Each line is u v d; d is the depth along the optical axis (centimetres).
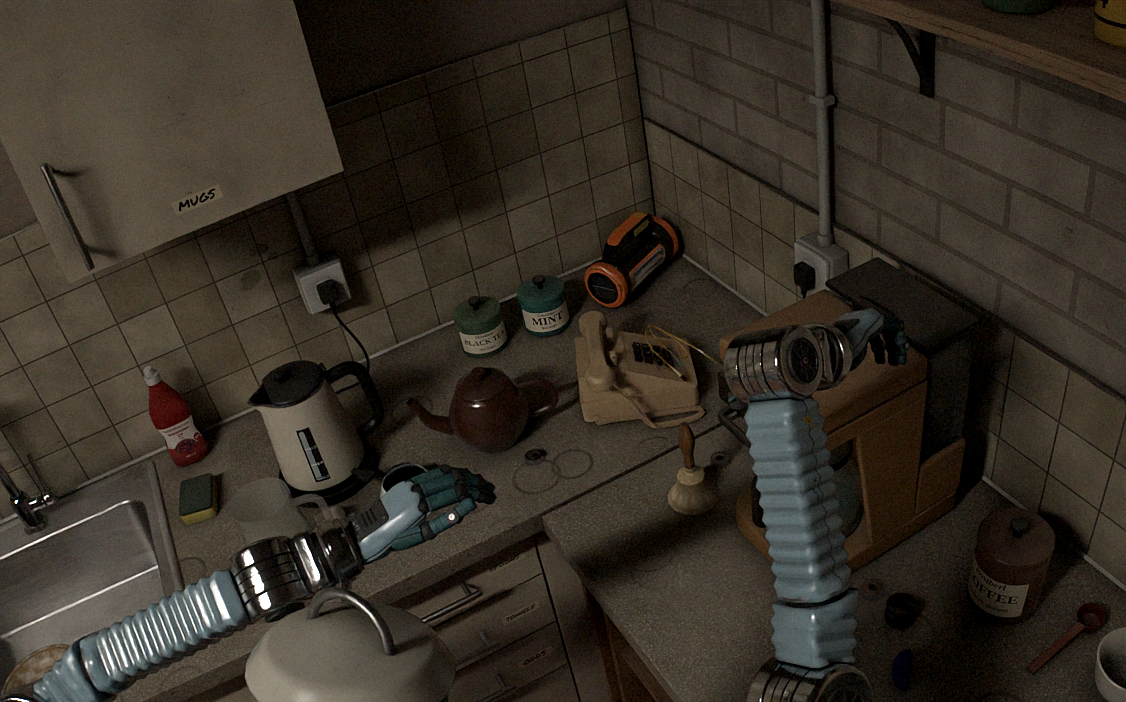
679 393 169.2
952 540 137.2
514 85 185.0
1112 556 123.9
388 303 195.7
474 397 163.5
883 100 133.2
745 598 136.1
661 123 197.2
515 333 198.4
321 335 191.8
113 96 121.1
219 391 186.6
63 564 174.0
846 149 146.0
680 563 143.4
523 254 205.5
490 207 196.0
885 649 124.7
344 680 56.6
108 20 115.9
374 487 167.9
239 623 86.7
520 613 173.0
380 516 90.2
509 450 170.1
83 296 163.8
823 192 151.4
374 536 89.5
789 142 159.2
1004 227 121.6
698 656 129.5
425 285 197.8
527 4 178.6
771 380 83.1
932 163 129.5
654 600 138.7
